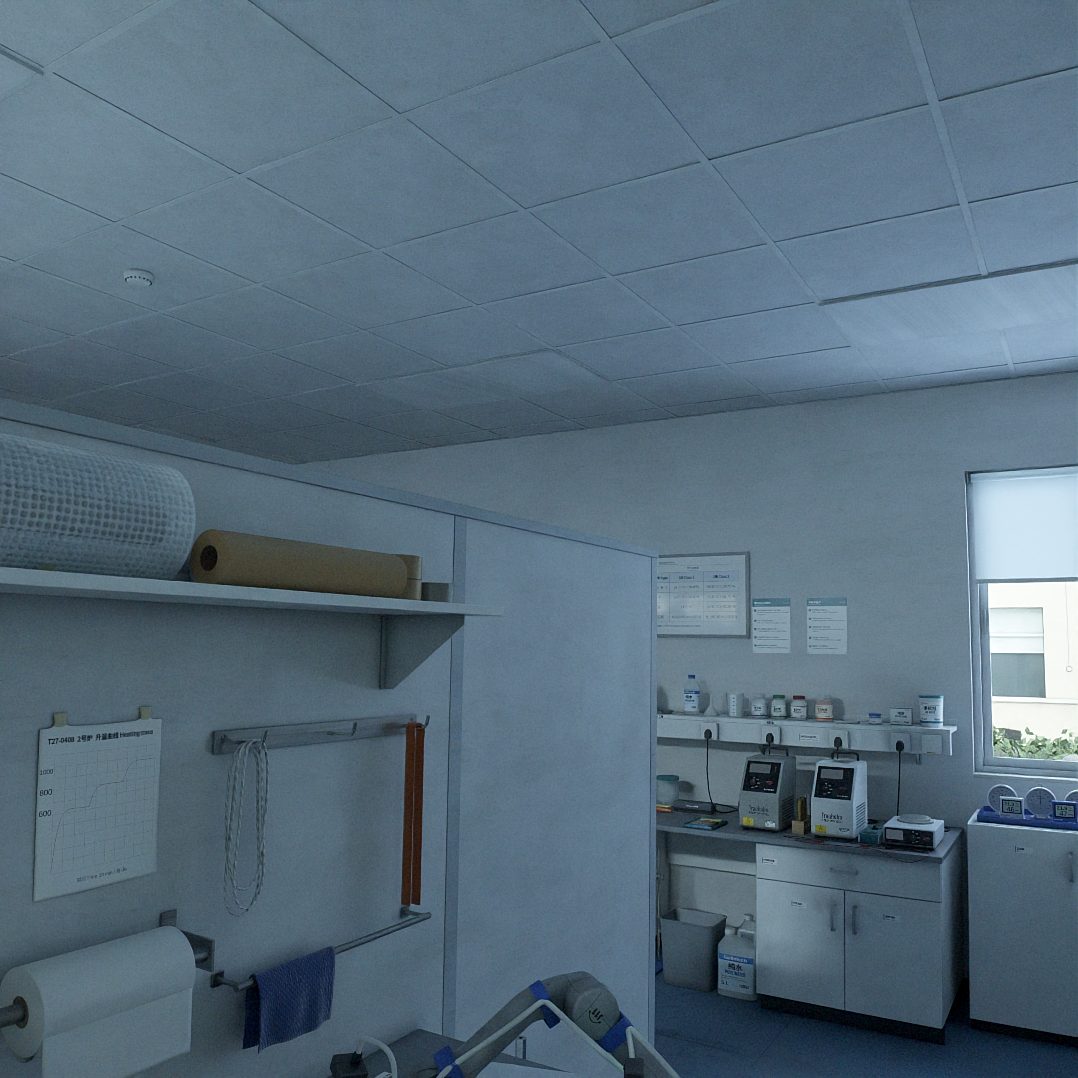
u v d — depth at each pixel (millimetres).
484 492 6067
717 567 5159
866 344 3986
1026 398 4434
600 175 2615
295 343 4152
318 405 5251
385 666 1981
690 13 1914
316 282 3436
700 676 5162
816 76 2127
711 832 4270
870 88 2166
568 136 2413
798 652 4890
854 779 4123
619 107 2275
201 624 1582
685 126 2354
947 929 3894
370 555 1655
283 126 2378
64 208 2840
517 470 5949
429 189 2712
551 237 3027
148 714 1481
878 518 4746
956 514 4550
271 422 5677
